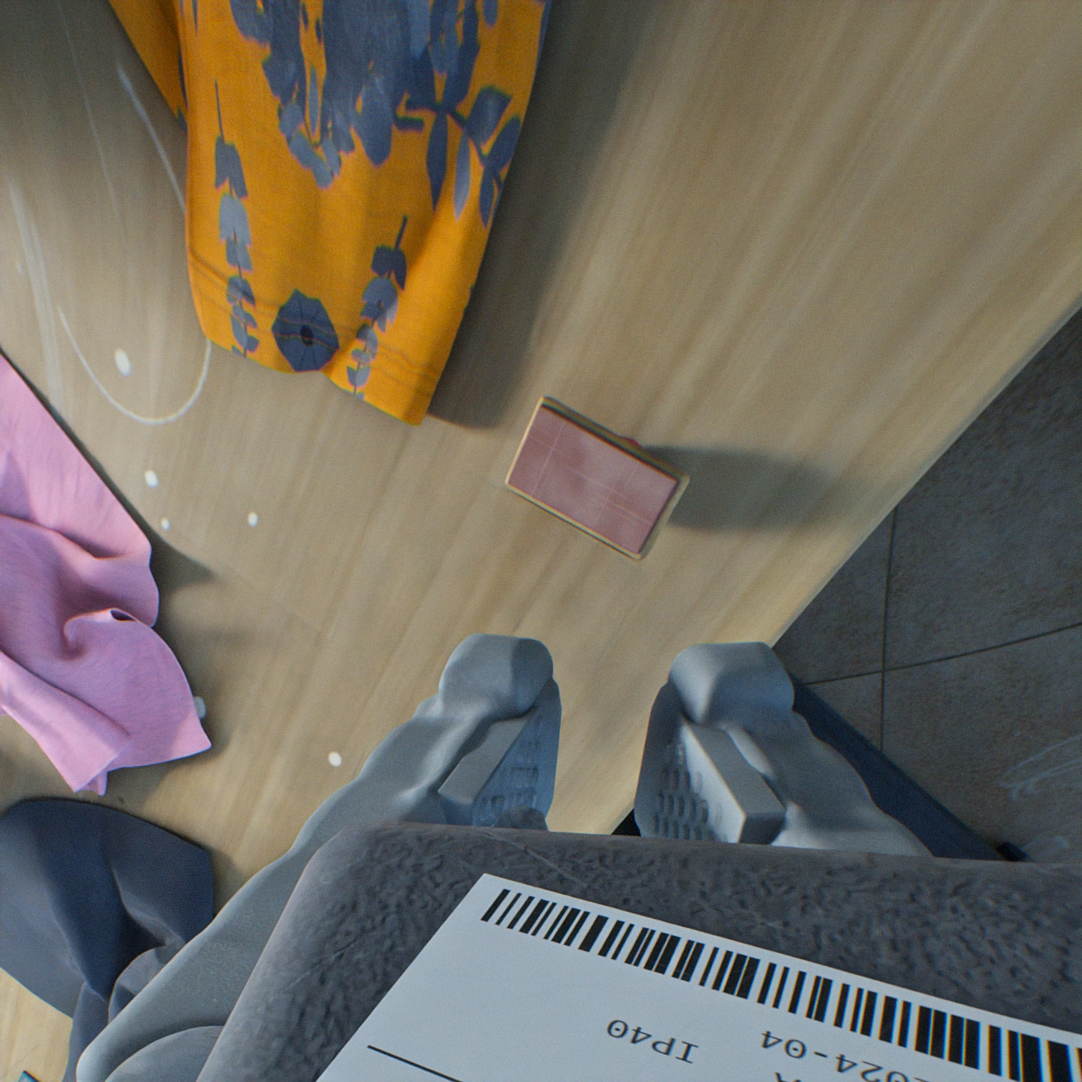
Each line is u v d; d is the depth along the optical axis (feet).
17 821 1.739
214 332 1.043
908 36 0.823
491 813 0.344
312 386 1.071
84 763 1.515
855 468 0.911
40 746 1.521
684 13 0.852
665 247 0.890
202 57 0.948
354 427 1.078
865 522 0.929
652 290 0.904
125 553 1.298
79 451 1.247
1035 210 0.831
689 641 1.062
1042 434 3.058
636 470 0.815
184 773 1.507
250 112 0.923
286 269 0.964
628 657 1.102
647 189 0.882
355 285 0.963
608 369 0.944
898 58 0.826
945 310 0.854
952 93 0.824
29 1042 2.220
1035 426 3.054
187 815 1.560
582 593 1.081
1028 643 3.300
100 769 1.516
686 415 0.938
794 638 3.563
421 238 0.934
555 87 0.887
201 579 1.283
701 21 0.850
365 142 0.891
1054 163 0.824
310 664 1.290
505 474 1.039
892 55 0.827
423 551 1.130
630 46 0.865
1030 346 0.853
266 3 0.895
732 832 0.314
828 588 3.418
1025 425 3.057
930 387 0.873
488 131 0.877
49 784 1.658
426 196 0.915
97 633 1.363
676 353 0.917
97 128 1.057
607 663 1.116
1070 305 0.843
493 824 0.353
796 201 0.856
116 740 1.452
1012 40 0.815
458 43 0.856
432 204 0.917
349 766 1.362
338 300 0.977
